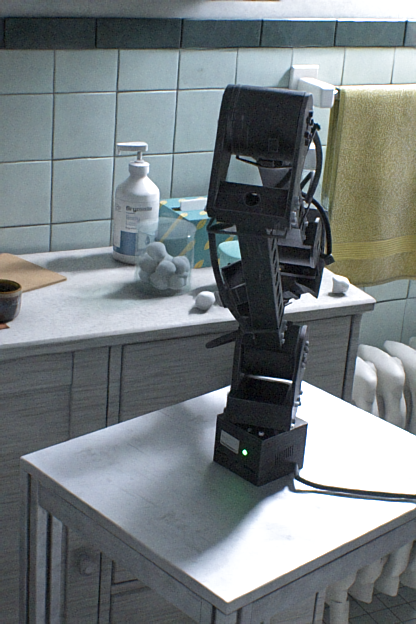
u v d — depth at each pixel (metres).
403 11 2.106
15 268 1.826
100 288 1.785
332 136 2.059
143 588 1.851
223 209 1.124
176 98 1.957
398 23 2.100
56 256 1.906
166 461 1.483
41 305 1.702
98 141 1.918
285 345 1.413
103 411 1.688
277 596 1.277
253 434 1.428
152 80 1.922
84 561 1.745
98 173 1.940
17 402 1.623
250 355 1.435
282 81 2.037
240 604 1.229
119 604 1.837
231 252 1.779
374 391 2.127
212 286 1.829
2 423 1.625
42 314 1.670
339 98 2.011
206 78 1.967
